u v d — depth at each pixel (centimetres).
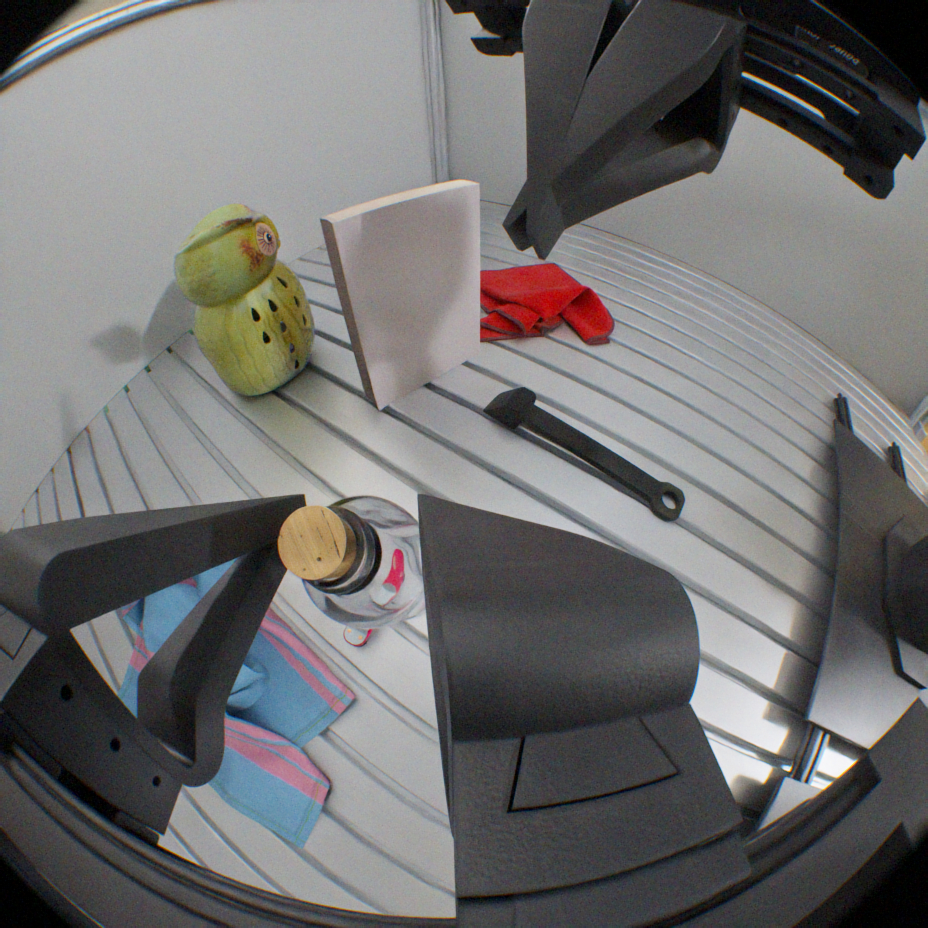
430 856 15.0
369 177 60.5
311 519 7.3
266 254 28.4
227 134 33.4
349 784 18.2
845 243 29.6
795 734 15.8
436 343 34.9
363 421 35.4
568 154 5.1
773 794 12.1
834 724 13.3
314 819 16.2
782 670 19.5
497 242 58.1
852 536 22.3
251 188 43.6
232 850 13.5
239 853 13.7
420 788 18.2
